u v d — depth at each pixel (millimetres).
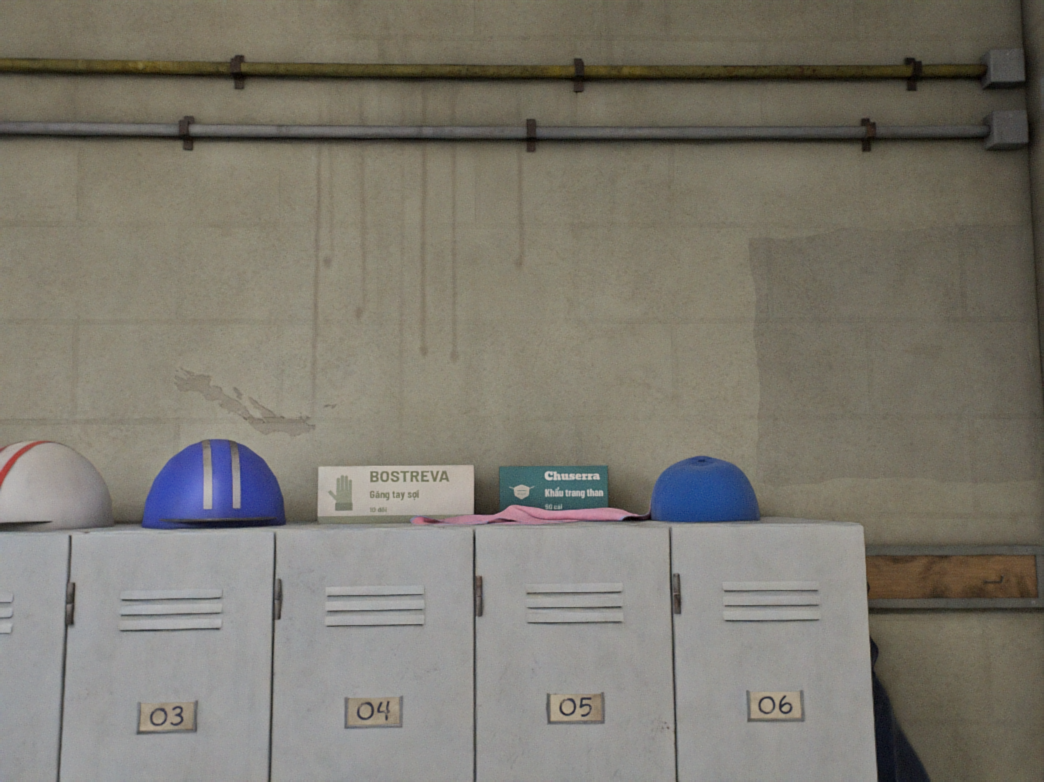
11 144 1981
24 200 1970
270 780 1446
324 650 1450
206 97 2005
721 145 2030
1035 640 1945
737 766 1452
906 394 1988
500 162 2011
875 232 2021
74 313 1950
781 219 2018
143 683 1437
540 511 1725
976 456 1979
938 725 1921
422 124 2014
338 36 2027
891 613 1941
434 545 1471
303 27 2027
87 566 1452
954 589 1936
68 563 1455
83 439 1925
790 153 2033
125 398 1936
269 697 1441
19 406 1928
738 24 2059
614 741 1450
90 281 1958
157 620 1447
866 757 1460
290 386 1949
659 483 1700
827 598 1482
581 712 1452
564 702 1453
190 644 1445
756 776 1452
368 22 2033
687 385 1975
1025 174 2044
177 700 1436
